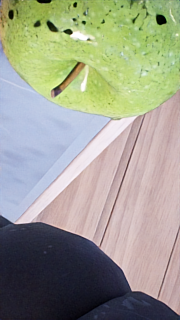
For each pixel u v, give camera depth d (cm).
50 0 27.0
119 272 7.7
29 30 27.7
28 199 68.5
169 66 28.1
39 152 57.8
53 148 56.2
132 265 137.8
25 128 54.6
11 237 7.4
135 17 26.8
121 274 7.8
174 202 143.6
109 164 139.6
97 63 27.6
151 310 7.1
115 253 137.6
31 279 7.0
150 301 7.3
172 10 27.3
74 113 49.9
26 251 7.2
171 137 147.2
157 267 139.1
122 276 7.8
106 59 27.3
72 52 27.5
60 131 53.1
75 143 54.1
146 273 138.1
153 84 28.3
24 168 61.8
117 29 26.8
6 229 7.6
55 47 27.6
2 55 45.9
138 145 144.8
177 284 139.2
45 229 7.7
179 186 144.8
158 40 27.3
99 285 7.2
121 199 140.8
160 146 146.0
